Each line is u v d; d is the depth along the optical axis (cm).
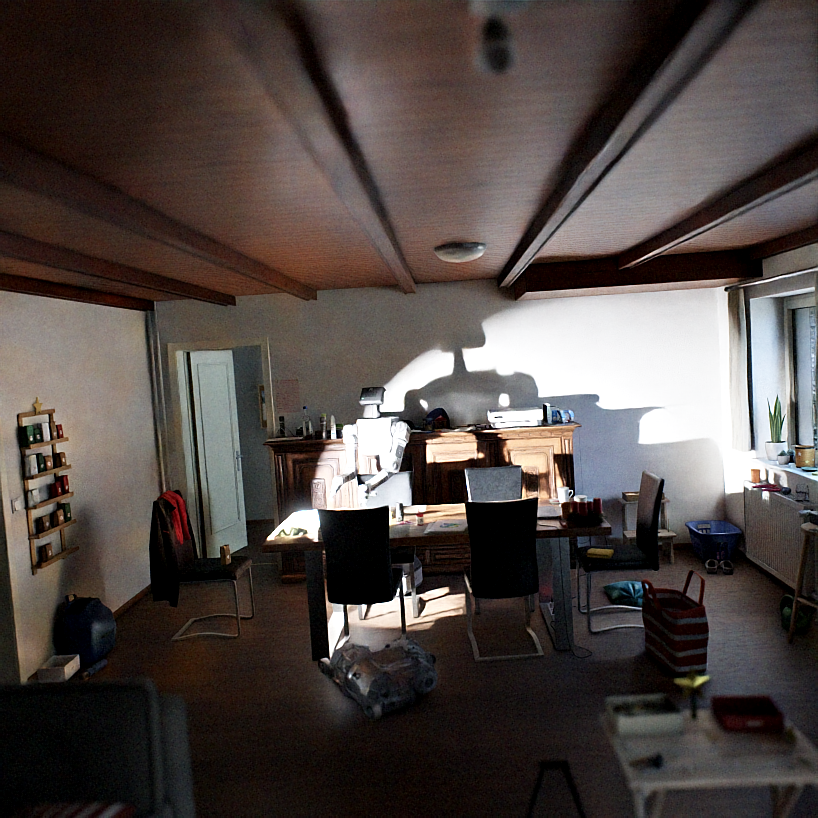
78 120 190.4
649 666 435.3
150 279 482.3
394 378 675.8
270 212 319.0
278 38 130.2
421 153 241.6
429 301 669.7
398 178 273.2
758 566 602.0
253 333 678.2
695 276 565.9
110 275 424.5
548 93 192.5
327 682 441.4
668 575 602.3
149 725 241.5
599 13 148.1
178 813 256.3
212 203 294.8
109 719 239.5
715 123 228.9
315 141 195.7
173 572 517.2
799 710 373.5
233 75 167.6
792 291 520.7
